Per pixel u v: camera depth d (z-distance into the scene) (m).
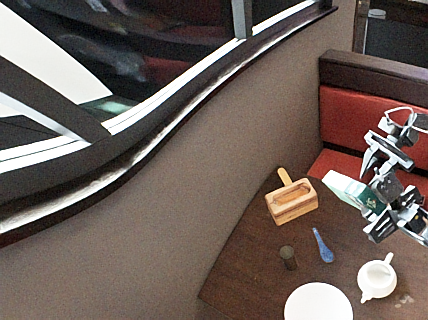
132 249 0.502
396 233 1.107
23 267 0.375
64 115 0.383
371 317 0.878
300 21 1.034
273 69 0.967
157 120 0.538
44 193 0.383
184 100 0.617
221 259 0.904
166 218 0.604
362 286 0.896
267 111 1.033
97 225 0.427
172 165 0.595
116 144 0.452
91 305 0.459
